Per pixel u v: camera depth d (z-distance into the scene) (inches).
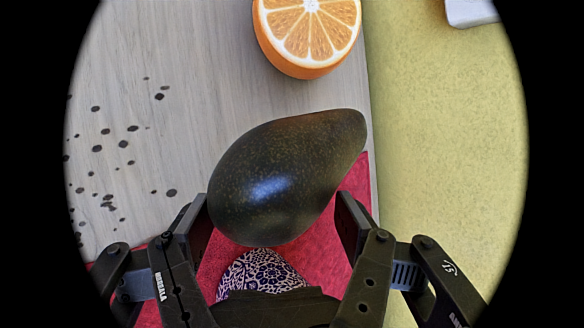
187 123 7.01
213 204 3.88
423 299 3.14
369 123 12.52
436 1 8.76
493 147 8.02
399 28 10.64
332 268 11.10
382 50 11.79
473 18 6.65
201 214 4.08
